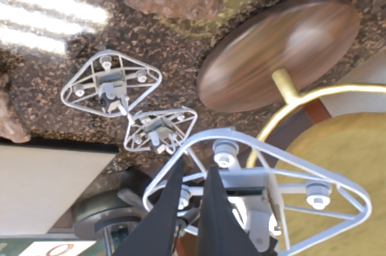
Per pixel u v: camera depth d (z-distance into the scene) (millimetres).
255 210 170
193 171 620
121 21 322
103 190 614
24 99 384
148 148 495
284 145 2078
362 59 441
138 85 388
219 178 143
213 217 128
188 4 280
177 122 468
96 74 366
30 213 595
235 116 495
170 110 432
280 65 378
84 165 495
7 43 318
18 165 462
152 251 109
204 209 144
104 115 410
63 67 356
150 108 441
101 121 444
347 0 345
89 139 473
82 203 631
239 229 120
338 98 621
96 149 476
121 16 318
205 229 137
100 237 669
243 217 176
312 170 146
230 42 353
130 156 533
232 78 387
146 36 343
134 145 508
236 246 114
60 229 731
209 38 361
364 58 440
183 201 194
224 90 404
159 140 446
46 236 729
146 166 570
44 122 424
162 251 109
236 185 182
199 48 370
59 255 836
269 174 169
